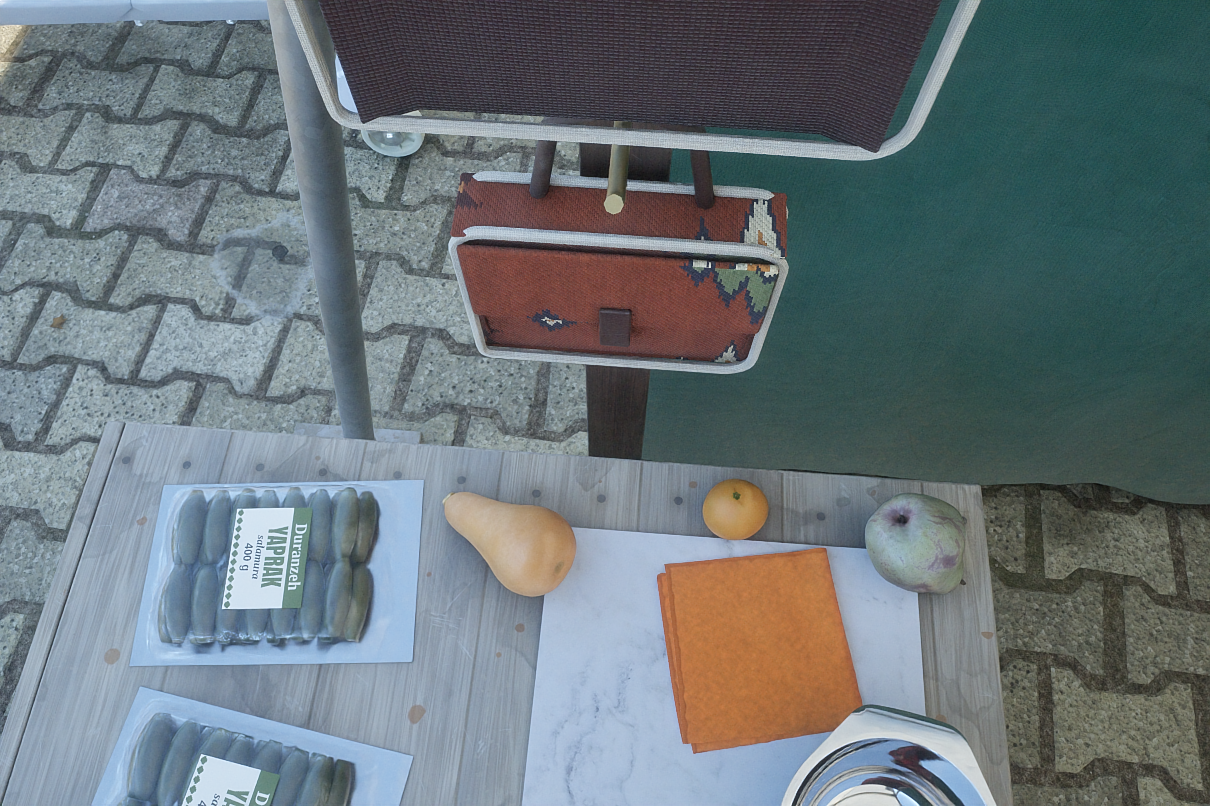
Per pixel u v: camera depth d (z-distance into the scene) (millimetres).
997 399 1144
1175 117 717
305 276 1600
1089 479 1365
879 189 807
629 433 956
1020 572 1365
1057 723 1264
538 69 401
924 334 1042
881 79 384
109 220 1656
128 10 1648
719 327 631
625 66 394
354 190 1692
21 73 1829
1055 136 769
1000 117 741
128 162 1719
